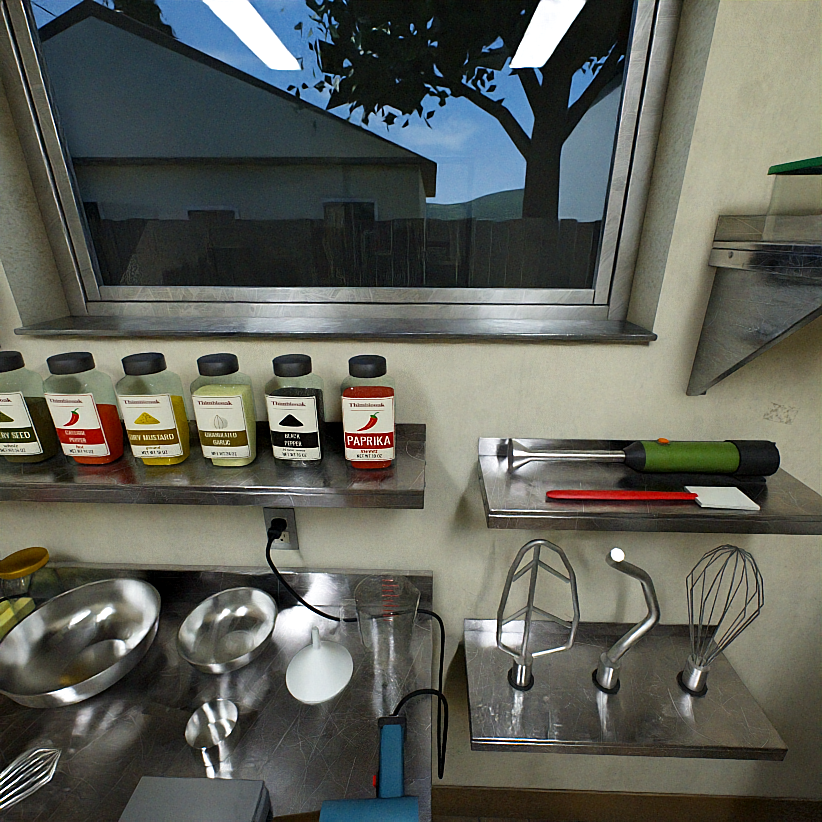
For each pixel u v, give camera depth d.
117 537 1.043
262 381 0.884
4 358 0.759
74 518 1.026
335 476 0.787
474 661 1.039
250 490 0.758
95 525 1.031
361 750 0.768
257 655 0.899
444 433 0.915
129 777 0.730
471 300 0.937
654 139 0.810
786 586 1.039
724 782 1.325
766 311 0.660
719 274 0.769
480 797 1.374
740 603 1.063
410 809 0.636
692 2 0.709
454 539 1.016
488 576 1.054
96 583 0.996
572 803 1.372
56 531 1.041
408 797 0.660
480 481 0.878
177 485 0.760
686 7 0.726
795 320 0.607
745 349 0.703
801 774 1.300
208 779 0.673
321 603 1.060
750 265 0.669
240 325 0.868
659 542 1.003
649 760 1.296
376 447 0.781
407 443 0.910
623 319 0.934
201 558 1.059
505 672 1.013
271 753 0.764
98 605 1.002
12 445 0.801
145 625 0.979
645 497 0.766
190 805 0.643
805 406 0.870
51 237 0.906
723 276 0.759
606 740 0.878
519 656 0.971
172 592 1.061
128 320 0.913
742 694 0.966
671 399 0.873
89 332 0.830
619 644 0.946
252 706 0.839
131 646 0.952
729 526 0.745
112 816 0.681
